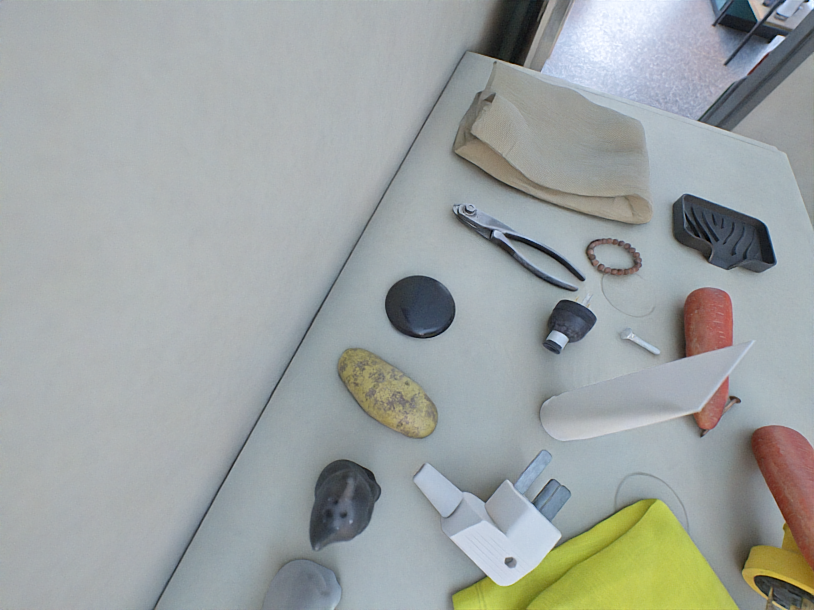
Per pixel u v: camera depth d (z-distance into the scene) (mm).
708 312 325
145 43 91
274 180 177
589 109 496
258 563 231
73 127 82
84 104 83
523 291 358
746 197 470
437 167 438
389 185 423
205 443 208
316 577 212
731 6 2931
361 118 258
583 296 362
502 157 396
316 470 261
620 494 272
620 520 254
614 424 205
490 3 677
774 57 1200
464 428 286
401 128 379
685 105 2276
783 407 321
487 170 420
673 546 232
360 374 267
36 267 86
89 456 124
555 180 414
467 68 564
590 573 221
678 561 228
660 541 232
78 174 87
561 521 259
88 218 94
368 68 237
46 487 111
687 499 274
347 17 185
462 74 553
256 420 277
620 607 215
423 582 234
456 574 238
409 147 452
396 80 303
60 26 73
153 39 93
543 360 322
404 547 243
